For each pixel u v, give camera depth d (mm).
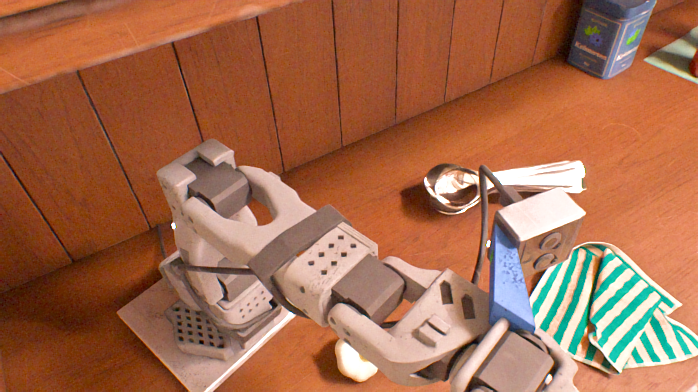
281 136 701
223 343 531
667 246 634
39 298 608
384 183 723
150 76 554
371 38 684
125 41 194
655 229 653
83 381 536
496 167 739
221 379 524
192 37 553
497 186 310
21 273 612
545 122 805
